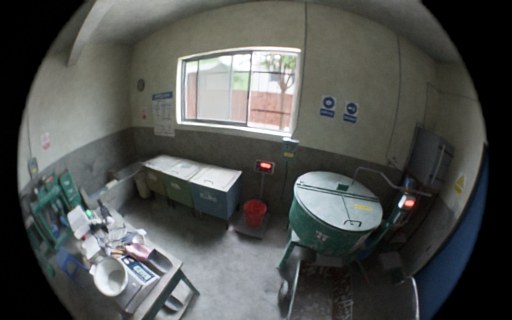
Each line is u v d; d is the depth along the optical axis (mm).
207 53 1624
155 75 1912
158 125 2324
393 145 1339
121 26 810
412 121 1088
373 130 1387
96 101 1479
